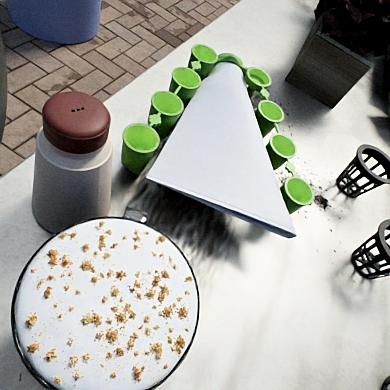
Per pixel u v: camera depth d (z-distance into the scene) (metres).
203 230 0.301
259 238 0.317
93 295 0.140
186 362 0.234
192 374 0.231
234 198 0.277
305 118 0.463
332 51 0.445
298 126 0.446
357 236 0.366
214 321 0.257
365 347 0.291
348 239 0.358
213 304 0.265
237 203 0.275
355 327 0.299
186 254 0.281
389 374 0.284
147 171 0.316
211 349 0.245
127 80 1.665
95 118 0.184
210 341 0.248
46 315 0.131
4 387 0.193
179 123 0.315
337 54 0.445
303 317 0.286
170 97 0.311
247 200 0.279
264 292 0.287
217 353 0.245
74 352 0.127
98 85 1.575
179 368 0.230
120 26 1.904
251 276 0.291
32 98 1.395
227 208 0.280
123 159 0.284
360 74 0.450
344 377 0.268
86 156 0.192
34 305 0.133
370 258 0.352
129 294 0.145
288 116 0.451
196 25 2.210
